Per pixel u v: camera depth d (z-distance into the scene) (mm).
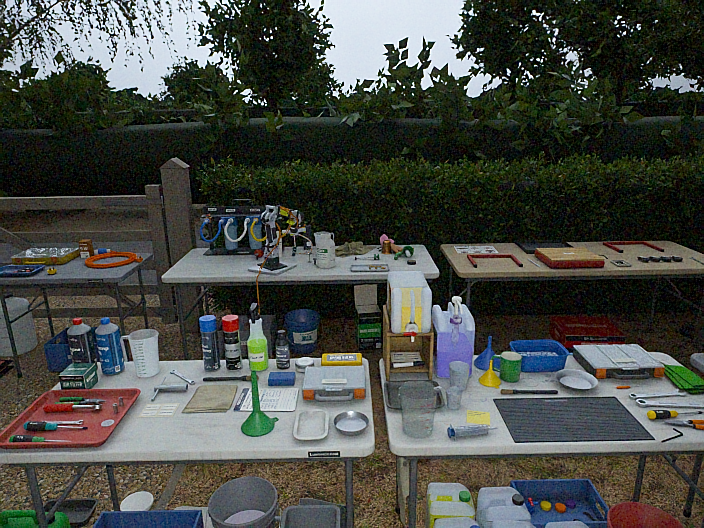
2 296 3372
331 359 2051
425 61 9200
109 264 3480
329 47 45261
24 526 1994
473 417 1722
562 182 4168
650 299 4356
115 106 9764
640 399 1791
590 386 1893
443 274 4248
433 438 1616
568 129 8335
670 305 4411
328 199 4022
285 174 4177
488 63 44837
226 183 3961
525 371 2009
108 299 5038
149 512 2030
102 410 1790
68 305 4901
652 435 1614
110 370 2026
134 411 1788
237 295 4344
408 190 4111
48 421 1730
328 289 4285
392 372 1963
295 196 4106
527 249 3770
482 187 4120
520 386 1911
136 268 3526
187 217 3942
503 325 4284
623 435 1611
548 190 3971
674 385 1902
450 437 1604
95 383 1971
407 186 4137
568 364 2070
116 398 1864
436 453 1585
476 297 4249
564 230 4153
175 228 3966
